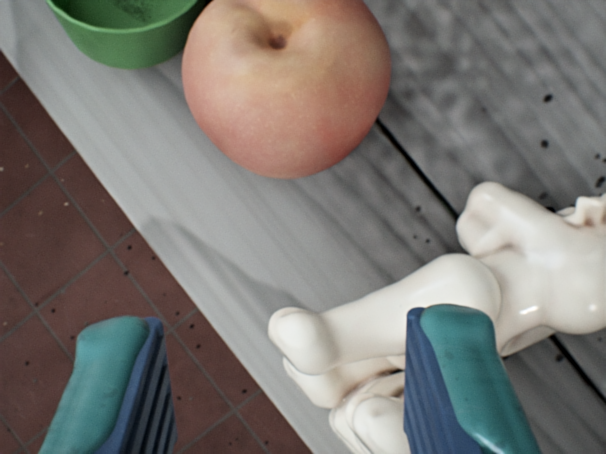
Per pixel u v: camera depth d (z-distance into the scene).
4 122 1.311
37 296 1.297
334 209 0.366
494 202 0.325
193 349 1.266
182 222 0.374
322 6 0.299
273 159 0.307
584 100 0.355
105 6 0.368
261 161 0.310
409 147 0.363
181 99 0.375
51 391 1.291
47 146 1.301
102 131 0.379
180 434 1.265
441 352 0.123
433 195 0.362
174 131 0.375
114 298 1.282
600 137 0.354
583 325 0.306
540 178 0.356
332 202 0.366
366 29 0.304
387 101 0.365
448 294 0.287
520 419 0.109
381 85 0.314
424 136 0.363
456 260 0.293
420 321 0.132
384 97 0.323
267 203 0.370
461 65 0.361
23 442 1.294
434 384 0.117
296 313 0.285
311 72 0.289
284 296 0.368
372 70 0.305
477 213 0.330
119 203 0.378
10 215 1.305
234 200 0.371
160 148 0.376
